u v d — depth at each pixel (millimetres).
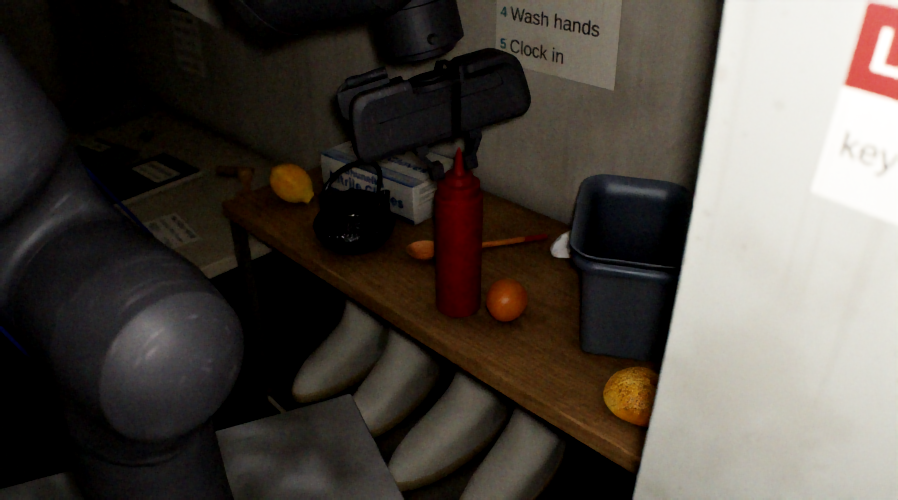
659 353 763
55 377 363
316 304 1604
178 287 365
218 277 1708
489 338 794
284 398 1292
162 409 352
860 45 223
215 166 1620
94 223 413
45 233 403
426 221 1048
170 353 348
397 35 665
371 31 1213
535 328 810
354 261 949
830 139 243
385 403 1191
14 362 2115
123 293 353
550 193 1045
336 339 1306
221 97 1735
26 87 331
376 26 682
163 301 352
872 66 223
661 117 860
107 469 430
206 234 1324
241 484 714
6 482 1679
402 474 1080
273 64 1493
